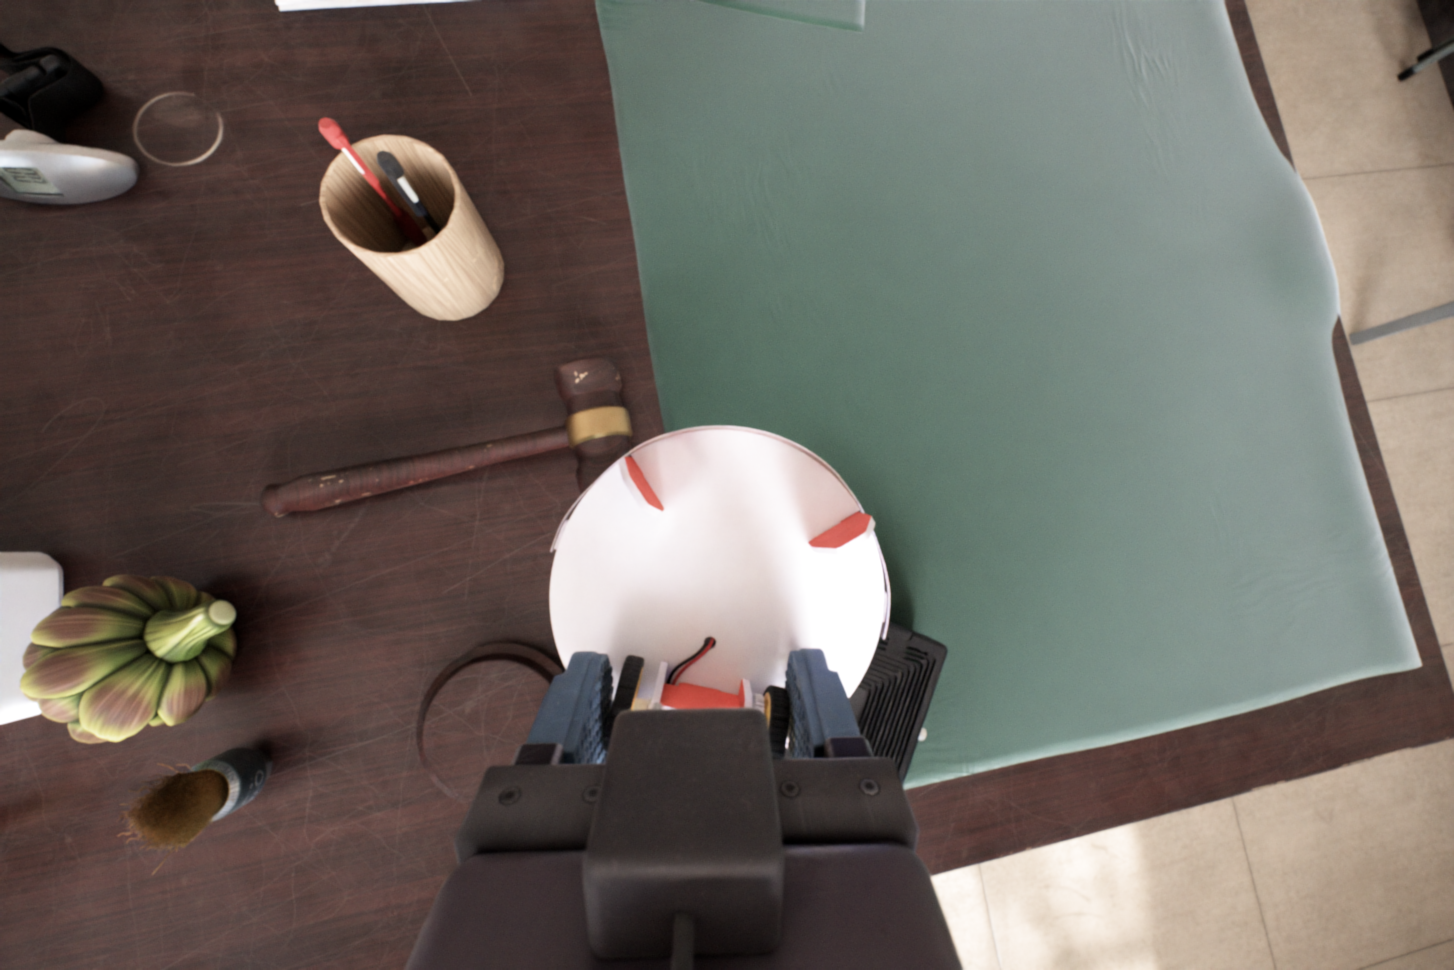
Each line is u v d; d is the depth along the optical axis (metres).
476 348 0.456
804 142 0.513
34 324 0.422
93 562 0.406
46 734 0.389
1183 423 0.518
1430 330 1.484
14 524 0.403
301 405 0.435
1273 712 0.491
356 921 0.395
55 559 0.403
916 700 0.419
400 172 0.331
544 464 0.450
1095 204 0.538
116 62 0.454
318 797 0.402
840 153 0.515
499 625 0.430
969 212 0.522
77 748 0.390
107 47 0.455
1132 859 1.213
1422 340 1.477
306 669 0.412
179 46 0.462
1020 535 0.486
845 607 0.207
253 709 0.405
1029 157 0.537
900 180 0.518
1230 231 0.551
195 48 0.463
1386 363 1.454
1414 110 1.577
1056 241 0.528
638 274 0.479
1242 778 0.480
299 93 0.467
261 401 0.433
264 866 0.393
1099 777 0.467
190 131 0.453
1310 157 1.515
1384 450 1.419
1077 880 1.194
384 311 0.452
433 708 0.396
